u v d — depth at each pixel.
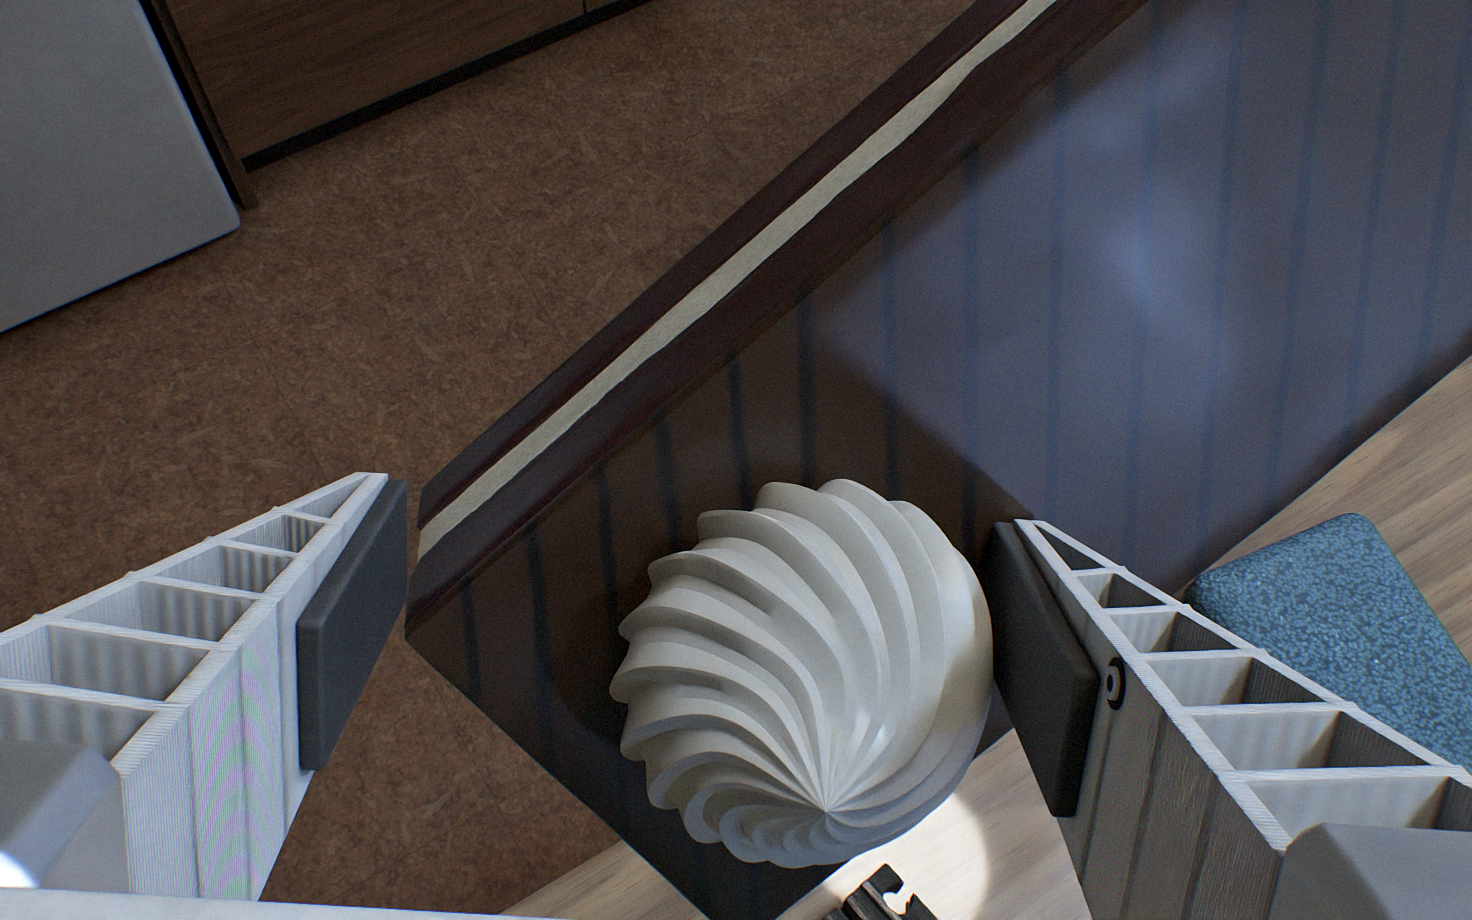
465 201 1.644
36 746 0.067
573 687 0.134
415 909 1.278
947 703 0.120
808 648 0.114
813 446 0.129
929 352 0.128
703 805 0.120
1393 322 0.135
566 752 0.136
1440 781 0.085
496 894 1.286
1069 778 0.108
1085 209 0.125
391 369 1.537
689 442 0.127
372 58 1.517
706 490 0.129
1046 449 0.133
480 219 1.633
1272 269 0.131
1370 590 0.422
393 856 1.299
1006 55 0.134
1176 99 0.123
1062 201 0.125
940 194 0.123
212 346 1.543
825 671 0.114
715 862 0.144
